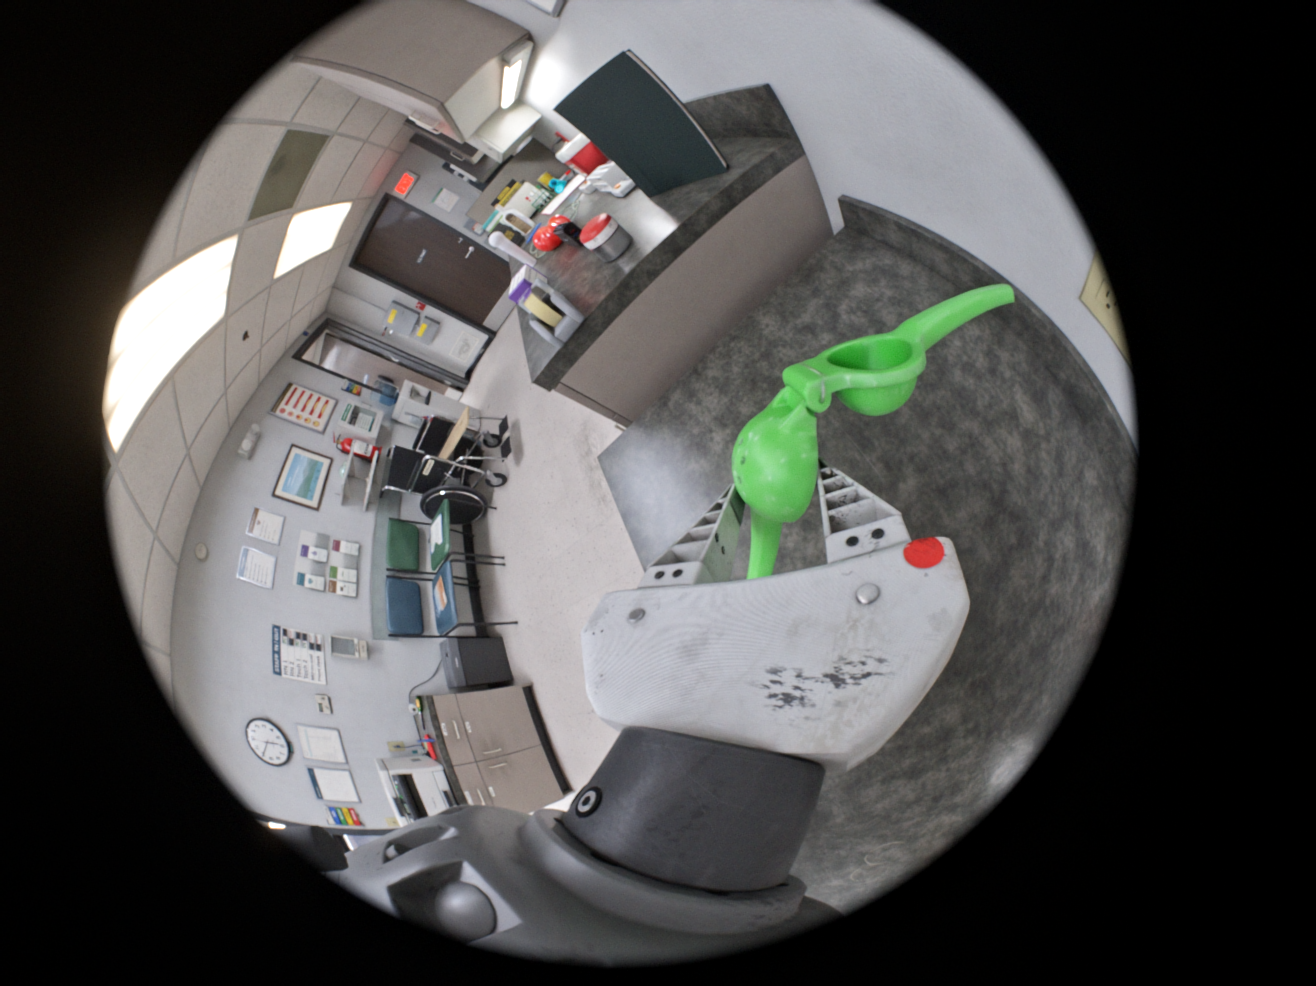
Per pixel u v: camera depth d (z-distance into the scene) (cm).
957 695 8.4
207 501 58.0
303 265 124.8
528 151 102.8
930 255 18.9
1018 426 11.4
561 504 175.3
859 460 26.2
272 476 119.7
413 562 183.2
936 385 20.5
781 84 13.7
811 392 10.8
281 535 108.4
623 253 38.6
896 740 10.9
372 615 136.0
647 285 38.1
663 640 7.0
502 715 115.5
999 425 13.7
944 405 19.6
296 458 145.3
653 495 43.9
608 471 51.6
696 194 32.0
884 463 24.0
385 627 137.9
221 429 78.1
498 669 158.0
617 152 31.5
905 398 9.3
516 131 67.7
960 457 17.4
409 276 277.5
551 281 54.3
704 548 11.4
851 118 11.8
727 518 13.7
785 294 37.4
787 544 29.4
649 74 15.7
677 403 45.9
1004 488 12.3
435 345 356.7
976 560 13.3
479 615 201.8
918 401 22.1
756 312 40.3
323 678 78.5
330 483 164.9
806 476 11.2
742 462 13.7
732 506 14.5
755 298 45.2
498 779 80.8
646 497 44.7
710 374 43.2
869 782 9.5
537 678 145.9
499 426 237.6
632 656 7.0
